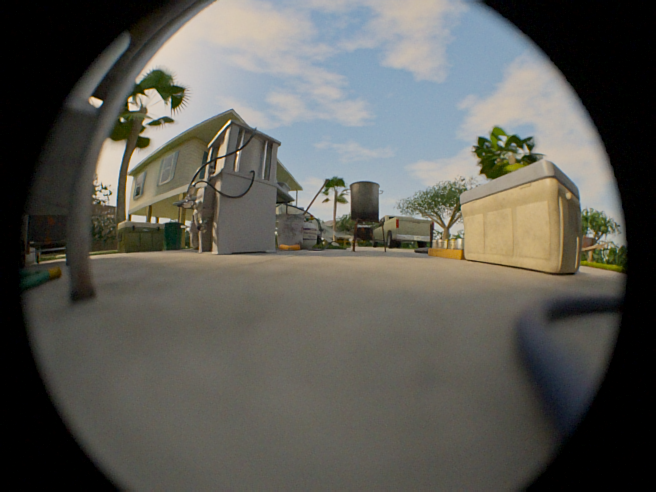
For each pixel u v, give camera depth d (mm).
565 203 156
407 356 68
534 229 287
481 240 596
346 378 57
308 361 68
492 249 523
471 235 670
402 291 185
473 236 654
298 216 1690
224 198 817
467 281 227
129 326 62
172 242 2041
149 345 54
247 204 945
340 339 87
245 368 59
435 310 121
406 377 54
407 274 306
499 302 117
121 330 54
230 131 766
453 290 178
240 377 53
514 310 91
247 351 71
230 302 136
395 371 58
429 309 124
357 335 91
